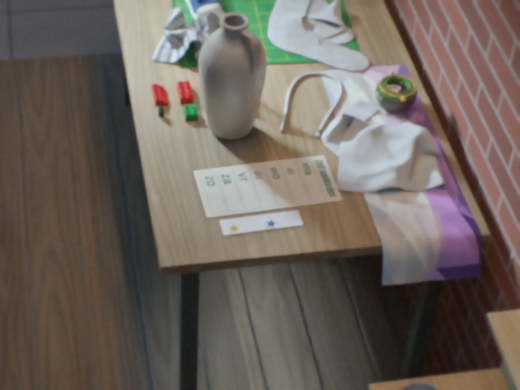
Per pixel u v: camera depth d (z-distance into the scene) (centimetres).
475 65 255.8
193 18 297.6
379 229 245.5
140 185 356.6
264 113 271.8
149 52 286.7
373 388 241.1
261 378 305.6
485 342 265.9
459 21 263.1
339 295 328.0
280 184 254.2
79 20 419.3
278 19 297.8
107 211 347.8
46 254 333.9
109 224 343.9
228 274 331.8
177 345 312.2
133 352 309.8
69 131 375.0
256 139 265.0
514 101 235.9
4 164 360.5
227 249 239.5
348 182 254.9
